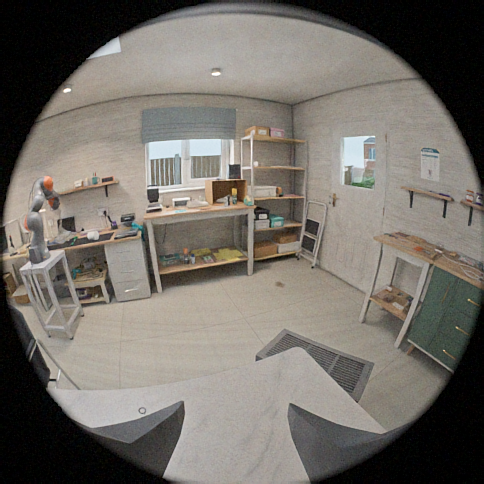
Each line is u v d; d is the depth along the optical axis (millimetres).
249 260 2782
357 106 1879
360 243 2318
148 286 2254
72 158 1969
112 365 1307
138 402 439
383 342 1520
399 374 1139
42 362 634
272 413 444
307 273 2899
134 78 1541
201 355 1554
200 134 2579
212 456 315
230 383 548
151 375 1298
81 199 2201
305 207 3160
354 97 1865
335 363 831
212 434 379
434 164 1253
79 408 345
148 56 1176
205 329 1862
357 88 1771
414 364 1175
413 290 1665
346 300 2226
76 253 2354
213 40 1106
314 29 870
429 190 1375
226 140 2920
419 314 1191
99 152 2126
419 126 1269
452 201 1159
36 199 1226
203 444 347
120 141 2205
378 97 1572
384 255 2008
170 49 1148
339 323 1868
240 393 513
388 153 1717
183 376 1334
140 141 2320
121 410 396
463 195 1034
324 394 484
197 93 2379
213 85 2144
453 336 863
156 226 2759
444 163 1147
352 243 2442
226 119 2622
